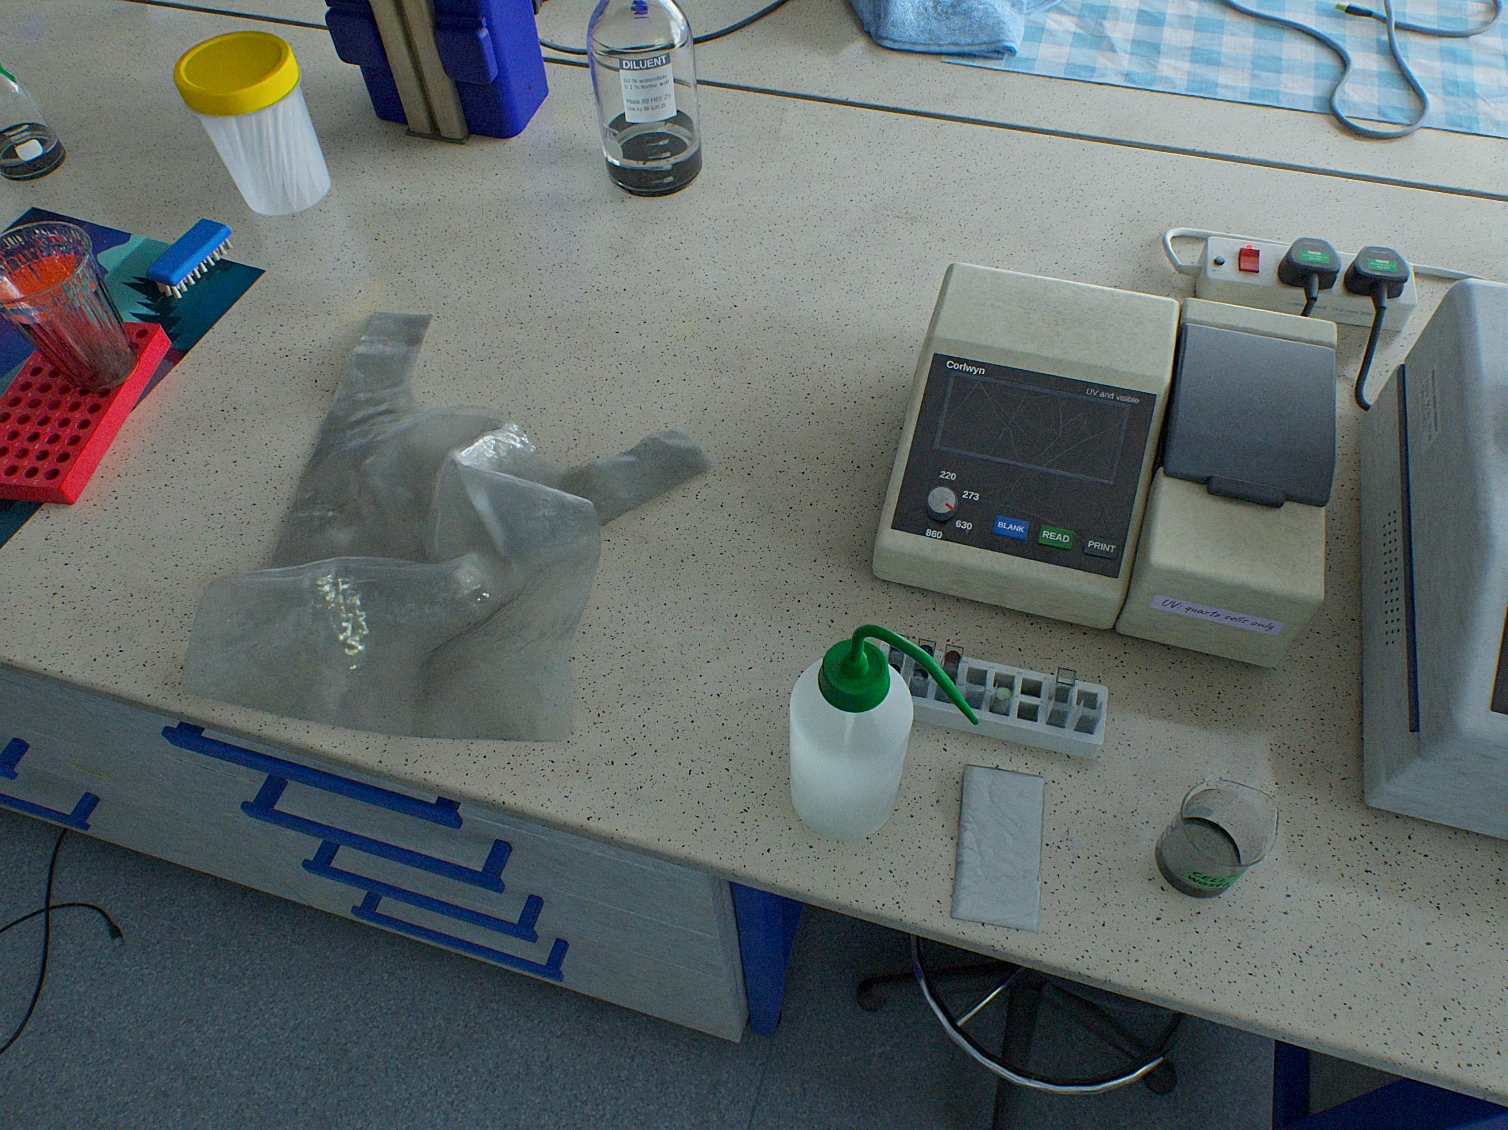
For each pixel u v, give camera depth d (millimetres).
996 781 737
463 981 1561
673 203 1116
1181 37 1255
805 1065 1483
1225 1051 1476
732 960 1151
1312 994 664
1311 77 1202
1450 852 711
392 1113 1466
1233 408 776
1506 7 1263
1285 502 751
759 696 792
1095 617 794
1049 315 837
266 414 966
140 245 1104
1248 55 1230
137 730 1033
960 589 815
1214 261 994
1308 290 949
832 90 1220
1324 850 714
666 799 749
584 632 827
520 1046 1509
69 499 909
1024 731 748
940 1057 1483
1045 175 1122
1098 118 1174
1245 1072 1461
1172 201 1092
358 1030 1527
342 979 1568
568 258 1072
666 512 890
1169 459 762
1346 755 751
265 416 965
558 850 940
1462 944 678
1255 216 1075
